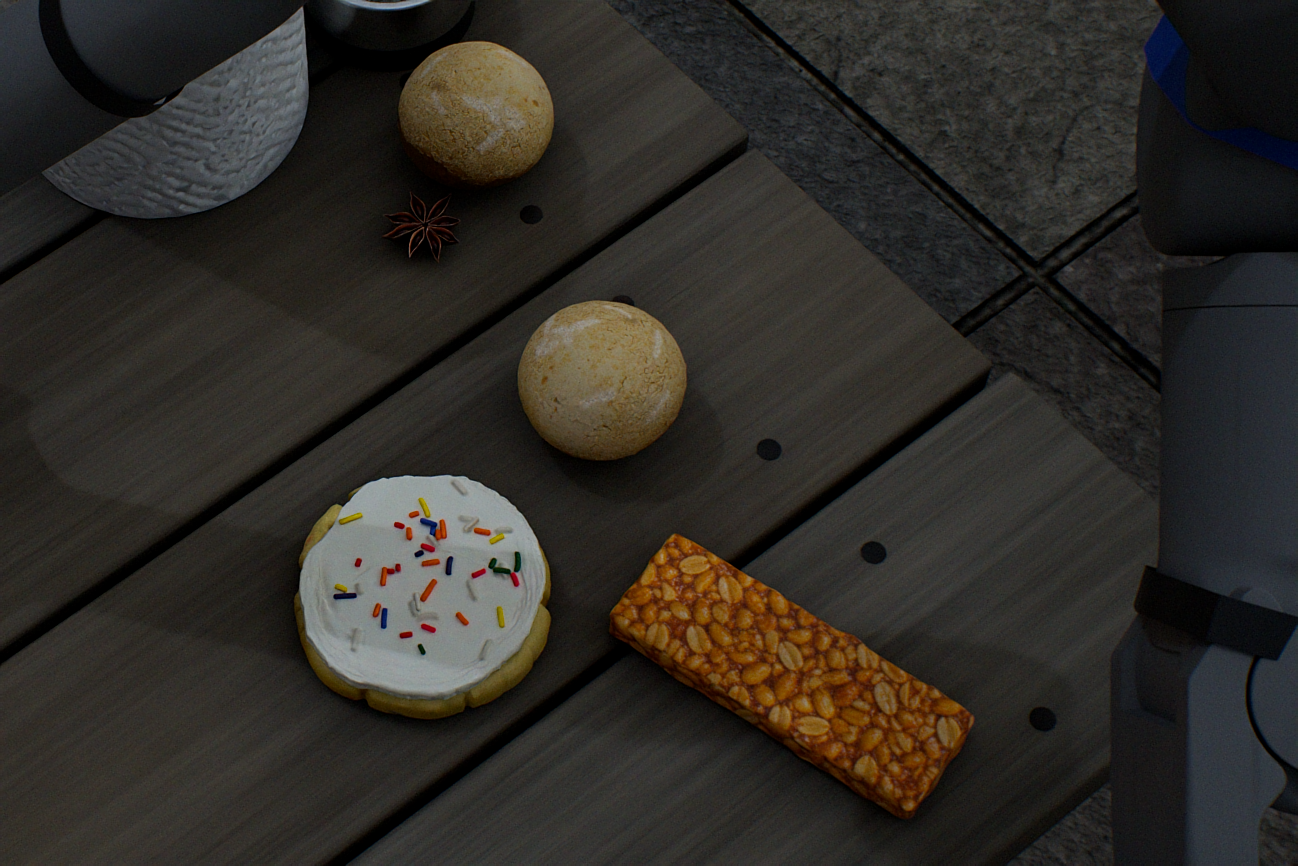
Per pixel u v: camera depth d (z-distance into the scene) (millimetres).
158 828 848
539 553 873
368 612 865
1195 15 609
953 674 862
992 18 1957
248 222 975
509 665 856
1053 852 1610
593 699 864
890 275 947
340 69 1012
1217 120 652
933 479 902
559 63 1007
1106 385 1784
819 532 893
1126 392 1781
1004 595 877
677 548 876
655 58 1006
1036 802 837
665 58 1006
